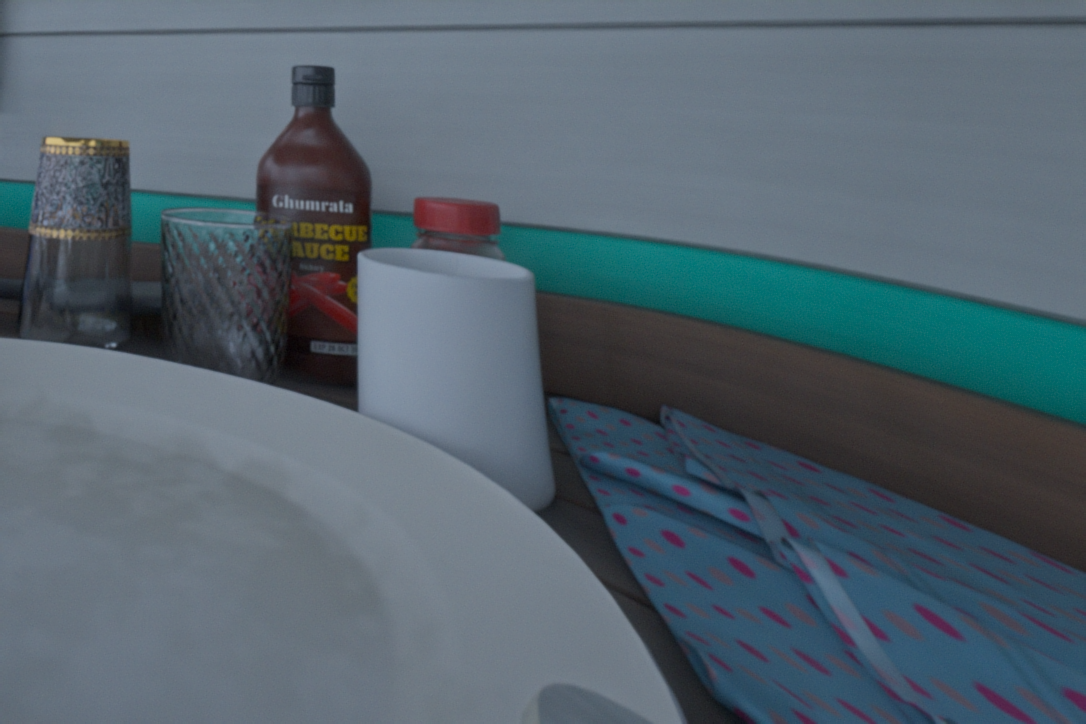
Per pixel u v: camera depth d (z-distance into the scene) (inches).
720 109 19.67
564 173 20.74
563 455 15.97
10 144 28.30
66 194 18.29
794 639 12.11
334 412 13.85
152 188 25.65
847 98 19.00
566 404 17.77
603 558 12.75
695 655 11.27
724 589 12.53
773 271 19.00
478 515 11.05
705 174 19.60
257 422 14.14
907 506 17.05
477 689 8.76
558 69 21.16
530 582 9.90
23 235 26.39
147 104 26.19
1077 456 17.18
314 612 10.00
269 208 19.75
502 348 13.46
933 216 18.45
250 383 15.08
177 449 14.16
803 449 17.93
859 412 17.76
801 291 18.84
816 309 18.75
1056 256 18.08
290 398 14.46
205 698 8.68
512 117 21.45
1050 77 18.37
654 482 14.85
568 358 19.36
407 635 9.80
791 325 18.84
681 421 17.57
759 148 19.32
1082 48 18.36
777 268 18.98
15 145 28.20
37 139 27.84
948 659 12.27
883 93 18.86
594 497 14.34
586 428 17.00
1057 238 18.10
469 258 16.23
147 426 14.72
